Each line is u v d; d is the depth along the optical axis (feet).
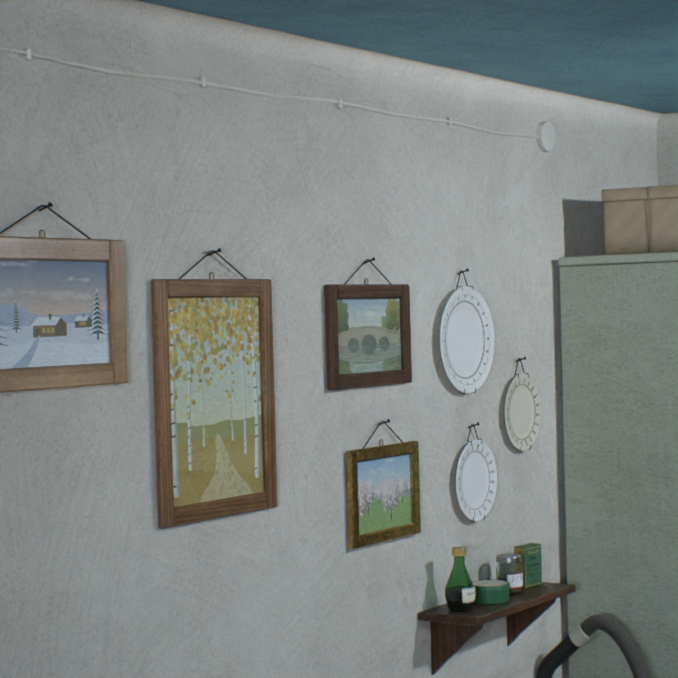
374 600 10.872
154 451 9.053
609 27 10.016
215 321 9.473
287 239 10.111
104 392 8.724
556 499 13.089
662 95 13.353
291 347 10.132
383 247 11.017
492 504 12.086
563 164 13.266
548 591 11.991
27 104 8.276
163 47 9.158
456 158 11.840
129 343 8.893
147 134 9.037
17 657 8.171
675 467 12.491
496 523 12.266
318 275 10.382
